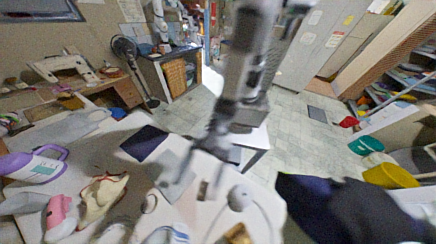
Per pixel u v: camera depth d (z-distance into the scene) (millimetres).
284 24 2352
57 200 409
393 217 332
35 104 886
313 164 1534
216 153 234
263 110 585
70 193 469
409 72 1830
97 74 1292
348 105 2723
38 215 416
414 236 303
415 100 1731
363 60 2610
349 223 323
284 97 2706
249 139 717
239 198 458
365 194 384
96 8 1193
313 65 2311
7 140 634
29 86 972
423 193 997
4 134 632
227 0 2616
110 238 393
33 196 451
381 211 345
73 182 496
